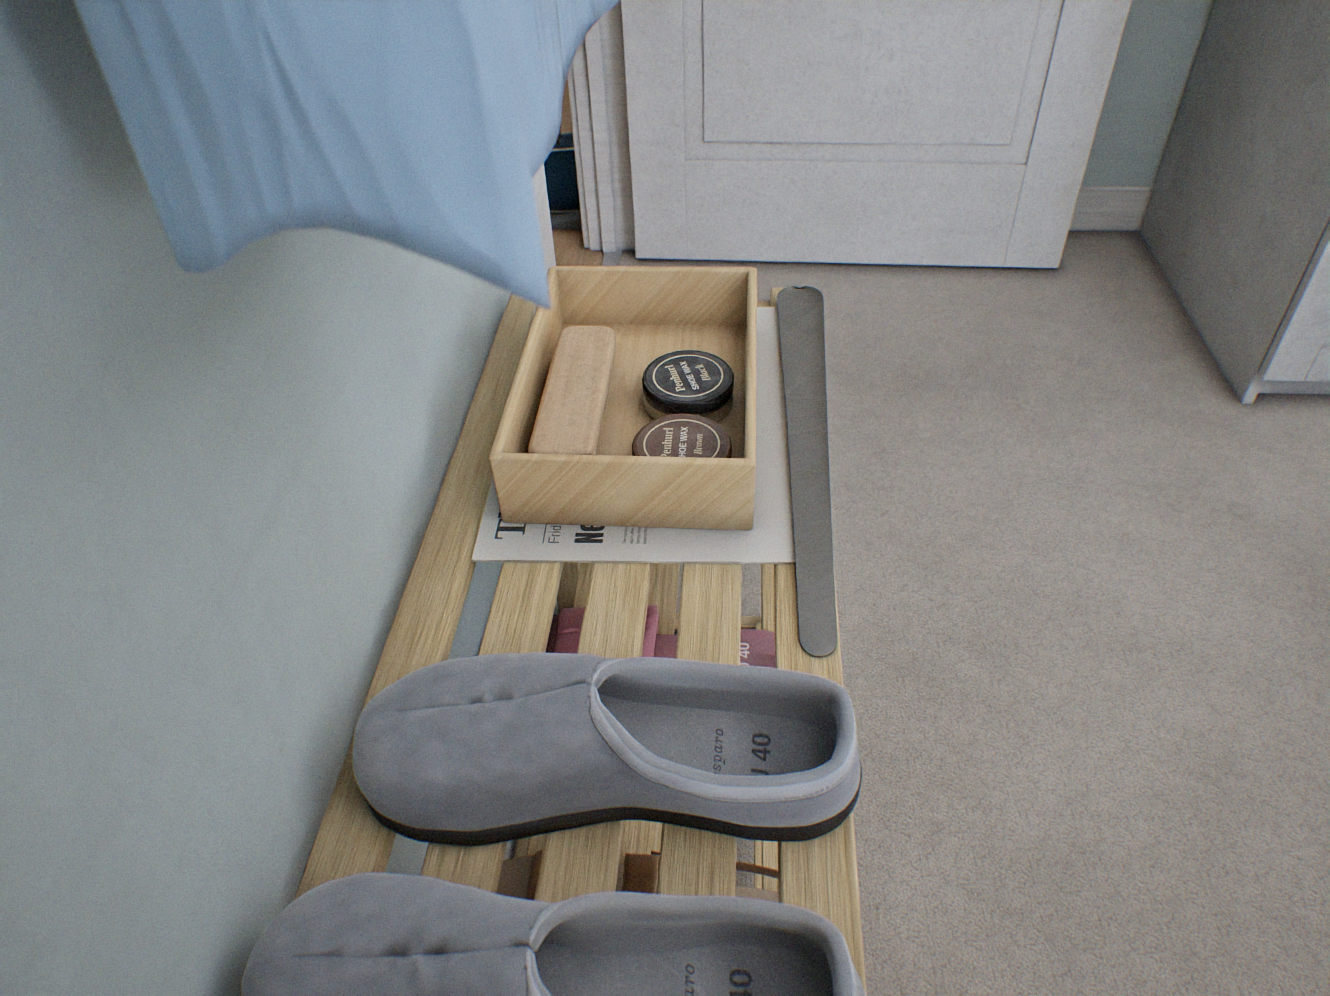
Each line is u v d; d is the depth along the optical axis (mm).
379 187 202
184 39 190
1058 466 1480
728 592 603
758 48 1679
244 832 447
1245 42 1589
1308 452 1481
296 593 494
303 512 500
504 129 199
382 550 612
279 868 483
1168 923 972
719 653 568
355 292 559
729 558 621
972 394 1620
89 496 334
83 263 328
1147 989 928
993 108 1701
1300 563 1317
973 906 992
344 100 189
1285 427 1527
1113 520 1391
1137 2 1720
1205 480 1445
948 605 1287
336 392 537
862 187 1826
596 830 489
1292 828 1041
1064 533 1376
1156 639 1232
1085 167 1752
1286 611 1257
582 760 456
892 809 1075
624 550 630
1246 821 1048
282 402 474
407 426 653
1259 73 1543
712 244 1943
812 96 1723
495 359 800
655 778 451
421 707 489
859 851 1040
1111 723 1145
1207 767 1098
